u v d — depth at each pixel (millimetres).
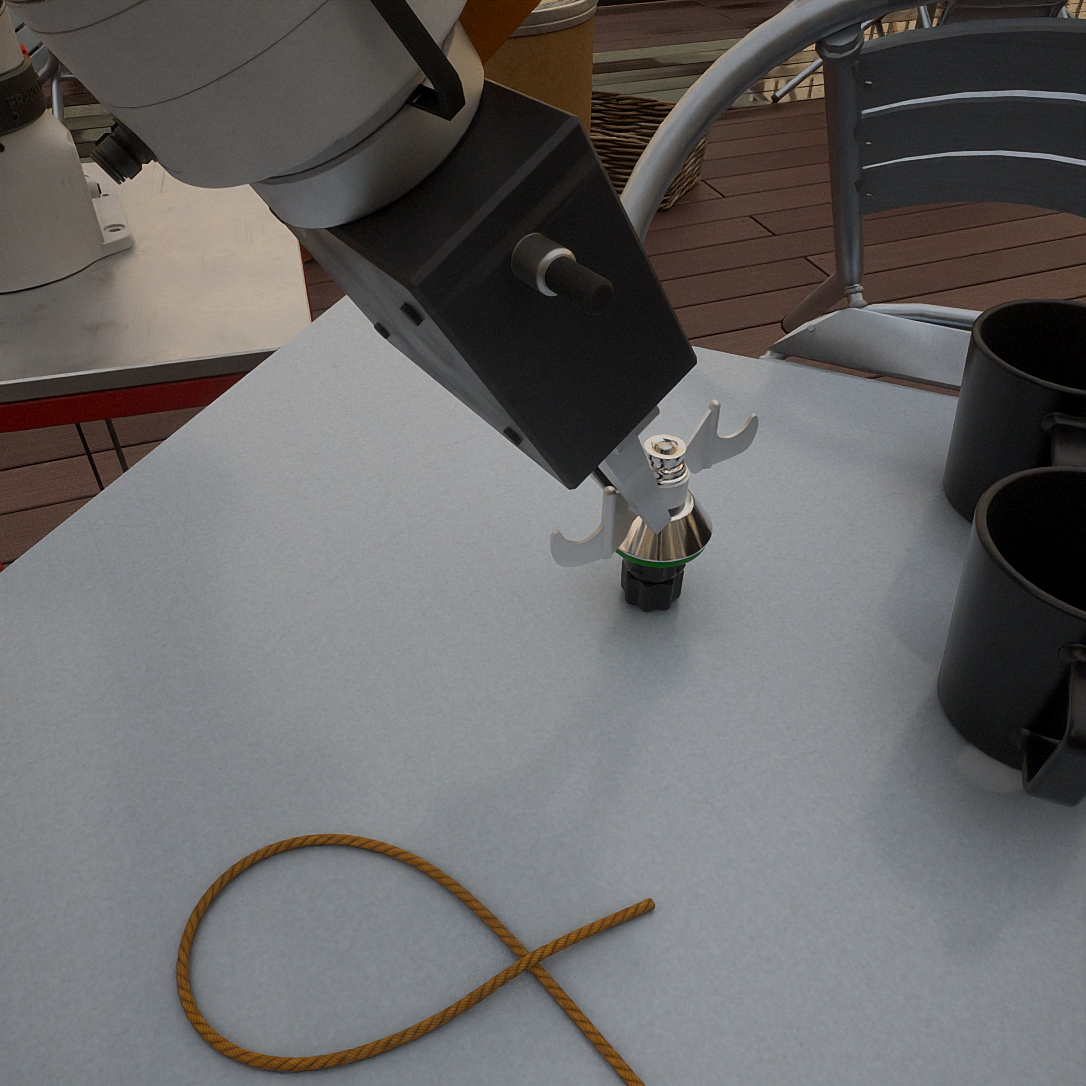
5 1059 289
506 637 420
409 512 485
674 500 391
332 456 521
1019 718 346
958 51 621
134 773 366
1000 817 351
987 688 351
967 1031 295
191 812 353
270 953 313
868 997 302
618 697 394
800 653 412
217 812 353
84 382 639
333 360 598
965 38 611
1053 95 644
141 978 307
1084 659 309
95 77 186
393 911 324
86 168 915
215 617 429
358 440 533
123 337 669
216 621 427
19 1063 288
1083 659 309
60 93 2502
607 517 368
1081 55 600
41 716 387
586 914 323
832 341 896
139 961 311
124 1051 291
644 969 309
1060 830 347
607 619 428
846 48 623
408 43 180
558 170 211
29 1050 291
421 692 396
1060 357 477
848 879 333
